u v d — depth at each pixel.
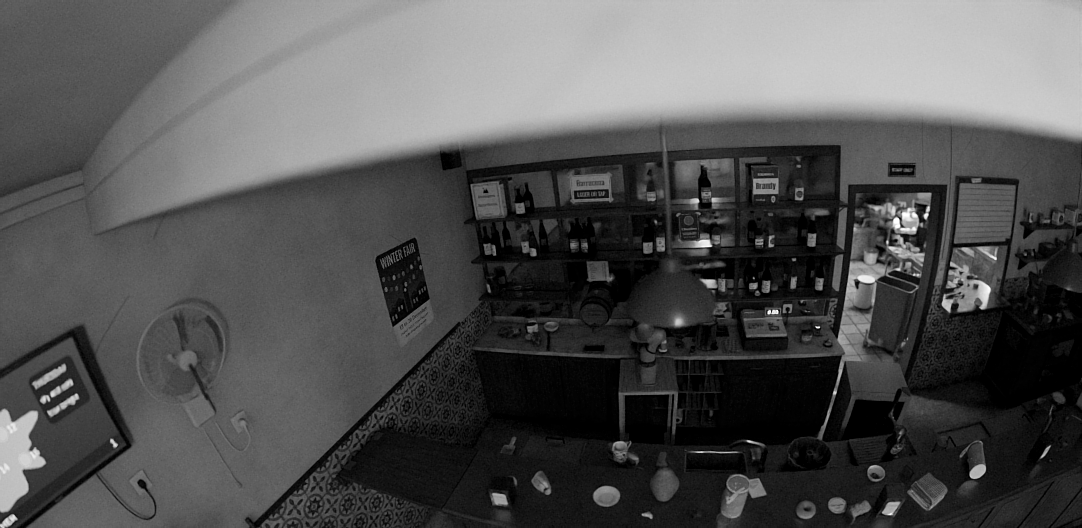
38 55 0.177
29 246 0.608
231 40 0.377
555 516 1.558
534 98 0.293
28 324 0.582
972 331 2.346
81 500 0.602
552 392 3.474
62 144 0.484
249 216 1.577
